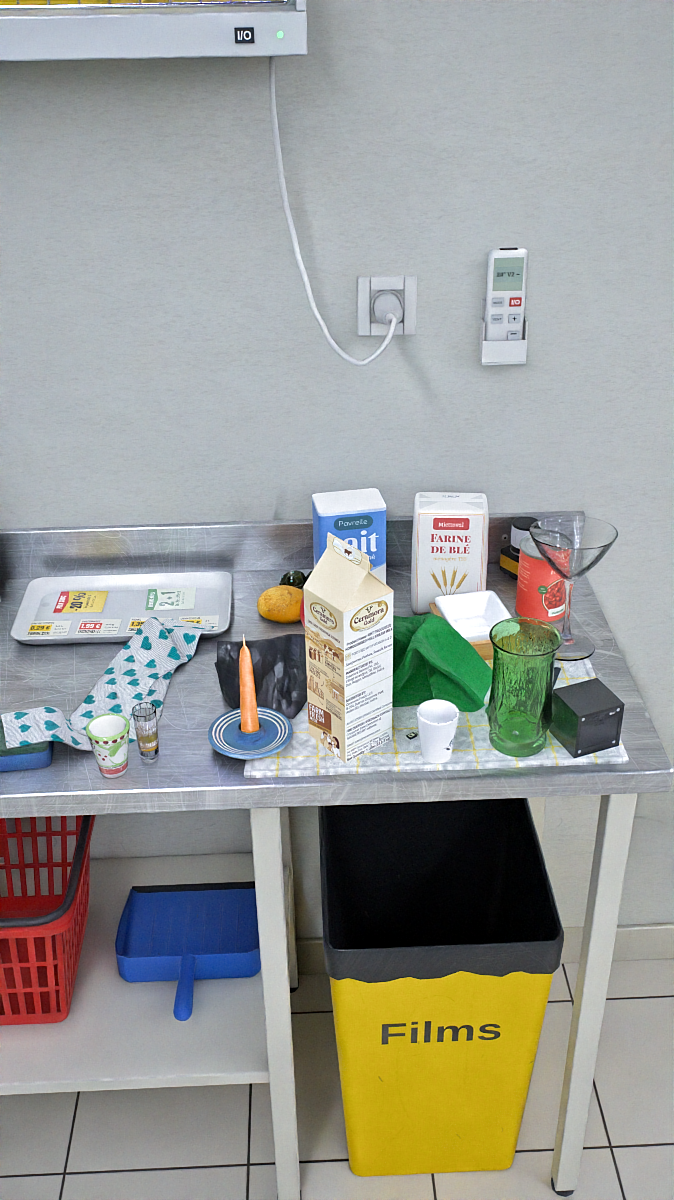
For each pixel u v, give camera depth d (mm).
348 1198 1848
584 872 2141
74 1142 1938
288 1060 1645
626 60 1428
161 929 1905
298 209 1503
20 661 1559
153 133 1448
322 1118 1970
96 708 1455
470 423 1668
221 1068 1679
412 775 1344
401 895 1990
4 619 1651
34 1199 1853
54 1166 1901
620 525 1766
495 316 1564
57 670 1539
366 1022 1649
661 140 1479
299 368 1614
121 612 1656
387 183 1491
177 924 1914
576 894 2170
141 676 1510
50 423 1640
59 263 1525
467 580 1609
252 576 1748
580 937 2213
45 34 1287
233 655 1431
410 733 1401
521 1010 1650
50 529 1715
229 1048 1708
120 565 1745
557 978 2220
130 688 1487
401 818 1912
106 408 1632
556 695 1367
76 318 1564
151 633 1550
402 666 1442
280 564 1757
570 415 1669
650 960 2254
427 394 1643
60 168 1464
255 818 1409
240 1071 1674
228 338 1588
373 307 1573
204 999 1785
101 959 1856
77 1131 1955
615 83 1441
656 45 1421
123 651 1563
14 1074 1675
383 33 1400
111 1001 1784
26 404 1624
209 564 1751
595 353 1622
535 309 1586
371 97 1437
